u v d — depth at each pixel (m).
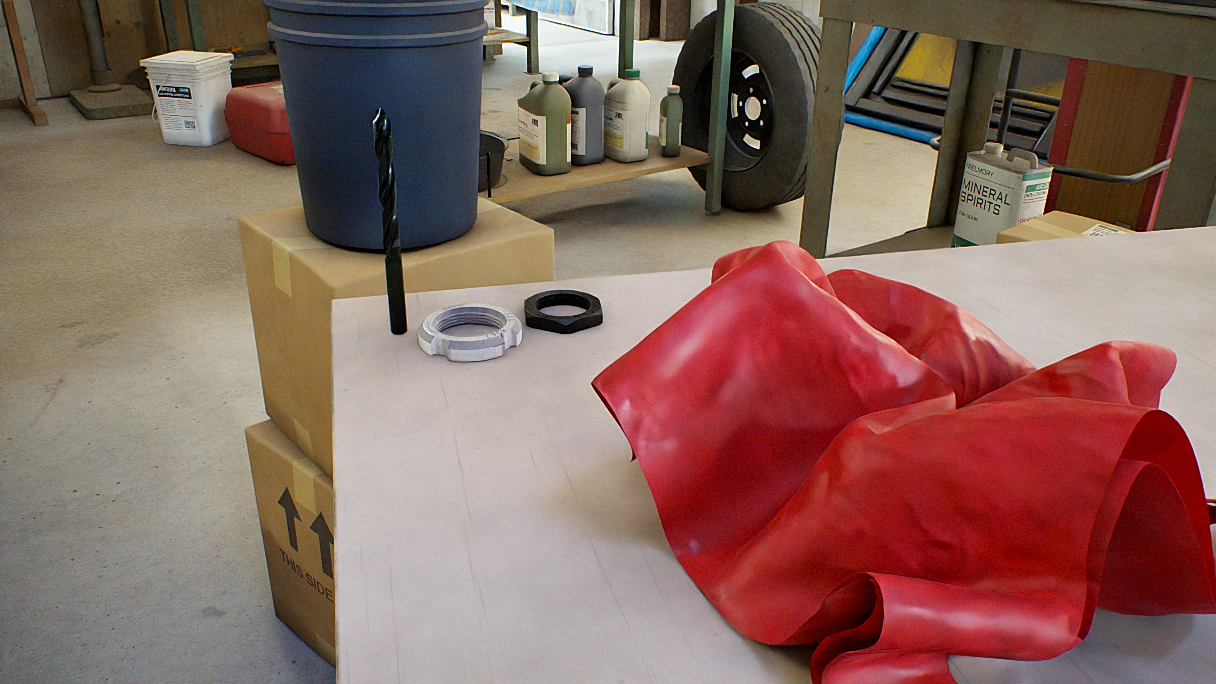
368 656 0.345
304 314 1.169
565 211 3.337
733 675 0.340
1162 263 0.709
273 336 1.274
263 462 1.360
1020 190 2.054
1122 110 2.437
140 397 2.136
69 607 1.532
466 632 0.357
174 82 3.921
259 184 3.567
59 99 4.788
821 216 2.112
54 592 1.563
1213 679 0.341
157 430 2.013
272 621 1.510
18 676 1.401
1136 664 0.347
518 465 0.457
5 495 1.799
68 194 3.427
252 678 1.404
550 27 7.190
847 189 3.616
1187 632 0.362
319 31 1.057
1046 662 0.347
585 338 0.582
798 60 2.978
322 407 1.206
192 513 1.758
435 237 1.189
